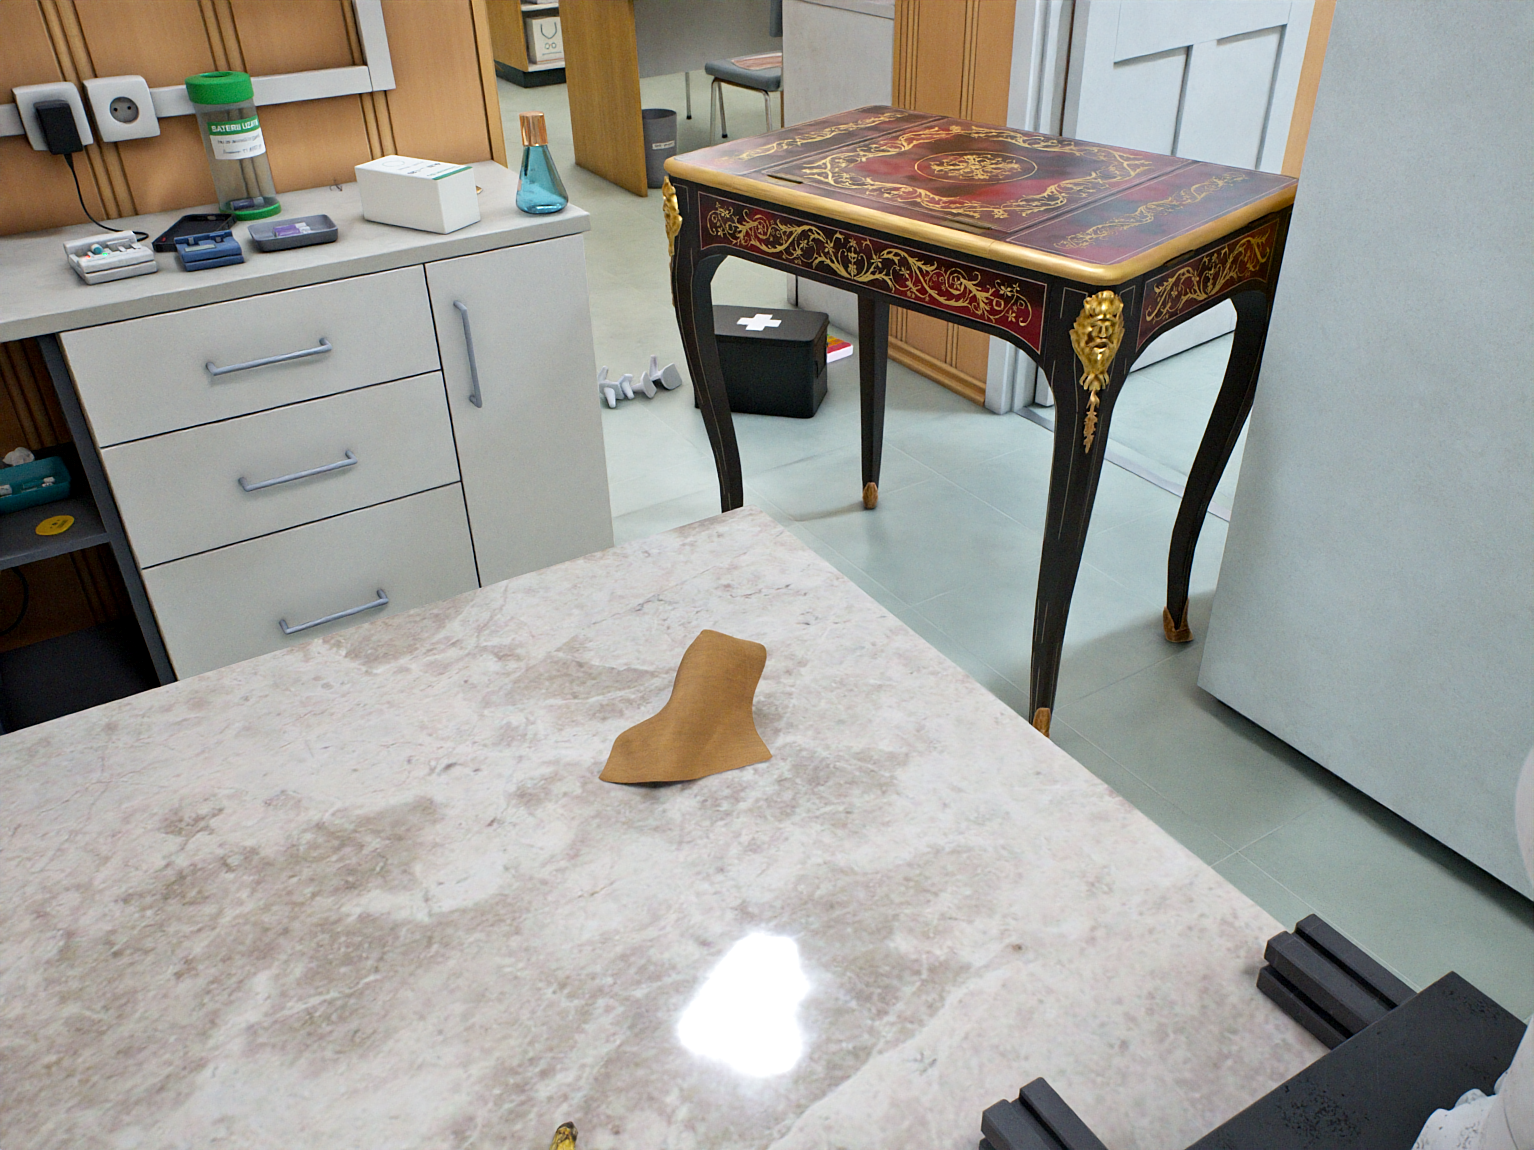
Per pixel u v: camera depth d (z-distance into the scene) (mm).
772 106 6310
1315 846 1905
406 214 1957
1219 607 2046
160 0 1947
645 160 5023
